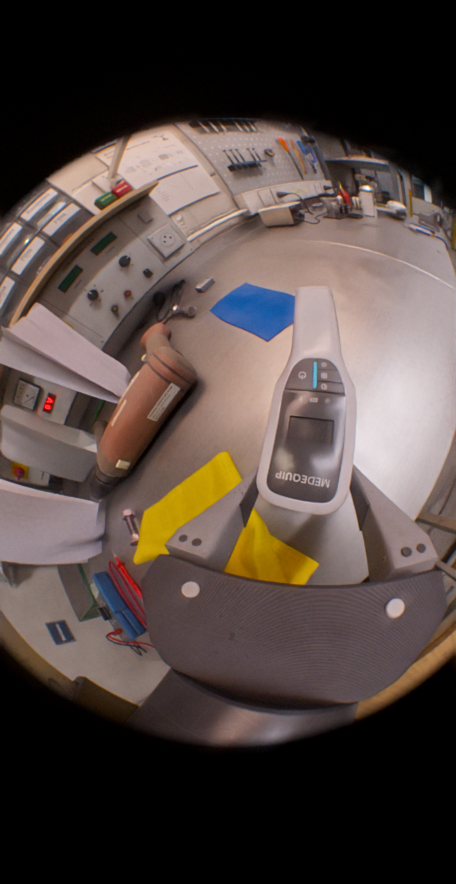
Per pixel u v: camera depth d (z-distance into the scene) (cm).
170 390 20.6
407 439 11.3
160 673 34.7
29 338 10.4
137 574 20.7
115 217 12.4
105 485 23.9
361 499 7.5
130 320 41.8
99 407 38.4
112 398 27.2
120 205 9.4
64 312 21.3
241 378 21.2
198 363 25.5
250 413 19.4
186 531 7.2
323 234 23.5
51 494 18.6
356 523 11.9
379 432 12.9
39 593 33.0
